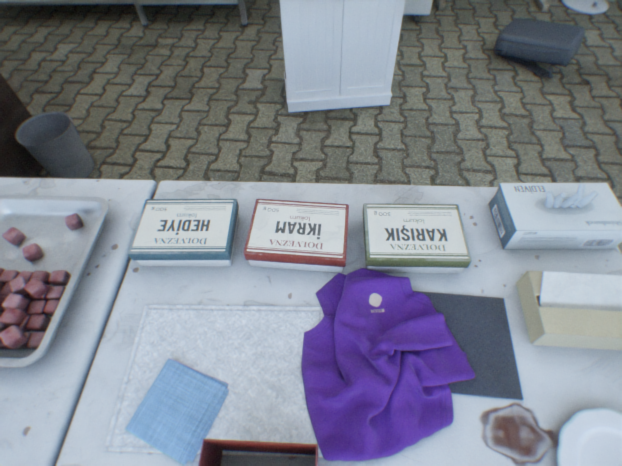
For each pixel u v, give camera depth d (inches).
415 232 28.30
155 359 25.17
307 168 75.83
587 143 78.72
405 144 79.49
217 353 25.34
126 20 112.50
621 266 28.70
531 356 24.96
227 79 93.92
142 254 27.72
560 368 24.47
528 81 91.70
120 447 22.22
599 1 112.49
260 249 27.67
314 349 25.30
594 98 87.44
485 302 27.10
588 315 24.44
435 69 94.87
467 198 32.80
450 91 89.59
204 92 91.00
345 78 81.16
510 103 86.69
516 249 29.68
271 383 24.18
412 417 22.30
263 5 116.17
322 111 86.04
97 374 24.77
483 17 109.95
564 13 110.65
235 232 30.59
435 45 101.34
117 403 23.62
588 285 25.05
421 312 26.51
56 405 23.70
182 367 24.65
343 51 76.22
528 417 22.86
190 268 29.26
